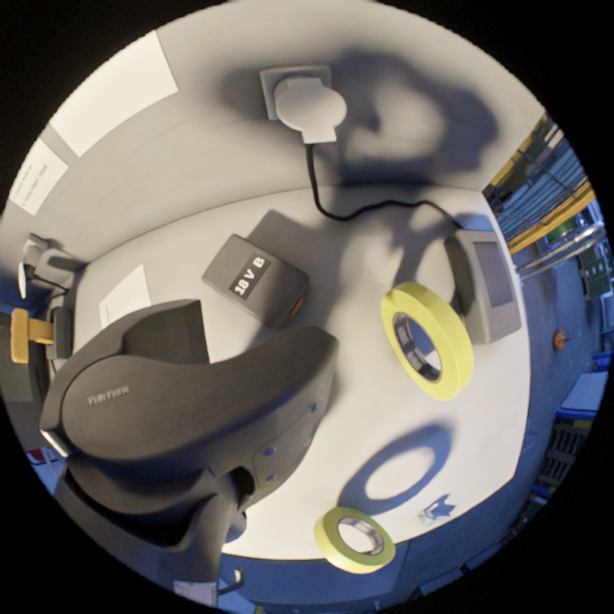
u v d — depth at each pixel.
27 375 0.166
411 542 0.796
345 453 0.226
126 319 0.079
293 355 0.076
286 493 0.217
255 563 0.814
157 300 0.275
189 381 0.054
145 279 0.283
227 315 0.265
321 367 0.075
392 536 0.182
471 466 0.200
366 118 0.170
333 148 0.221
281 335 0.090
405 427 0.228
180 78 0.080
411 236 0.273
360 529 0.171
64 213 0.149
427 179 0.279
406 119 0.163
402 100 0.135
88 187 0.144
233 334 0.261
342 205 0.286
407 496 0.203
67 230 0.184
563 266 1.150
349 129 0.189
